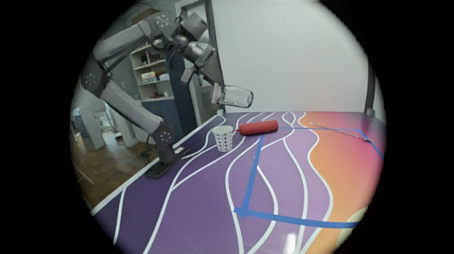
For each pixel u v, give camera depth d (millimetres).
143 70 2327
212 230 260
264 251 212
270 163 435
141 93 2334
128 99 381
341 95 758
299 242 215
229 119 901
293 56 770
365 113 720
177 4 1836
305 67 771
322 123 666
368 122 606
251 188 351
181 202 333
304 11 649
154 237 251
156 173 437
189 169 456
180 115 2202
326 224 233
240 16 771
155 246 233
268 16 723
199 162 487
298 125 679
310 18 654
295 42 735
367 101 690
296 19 682
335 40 655
